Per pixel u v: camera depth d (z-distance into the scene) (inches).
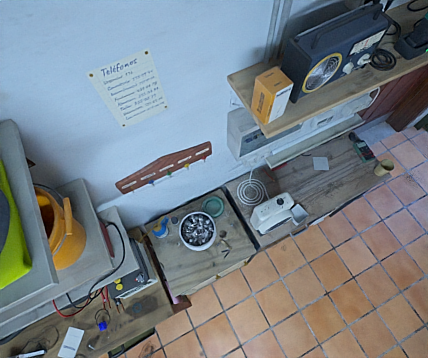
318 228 90.11
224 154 48.25
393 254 86.54
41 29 18.25
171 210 59.46
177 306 57.04
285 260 86.19
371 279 83.66
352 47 25.60
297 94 27.60
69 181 33.63
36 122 24.20
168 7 21.09
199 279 52.68
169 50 24.45
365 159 60.84
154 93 27.80
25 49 18.81
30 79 20.72
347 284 83.17
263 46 29.78
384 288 82.60
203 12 22.88
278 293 82.40
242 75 30.83
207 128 38.40
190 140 38.94
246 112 37.20
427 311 79.99
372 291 82.31
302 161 62.11
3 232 17.37
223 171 54.74
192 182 51.99
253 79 30.57
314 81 27.31
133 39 21.94
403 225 90.18
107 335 48.06
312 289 82.72
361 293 82.13
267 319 79.67
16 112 22.47
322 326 78.77
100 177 36.07
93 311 49.60
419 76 82.70
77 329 48.42
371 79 30.37
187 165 42.45
